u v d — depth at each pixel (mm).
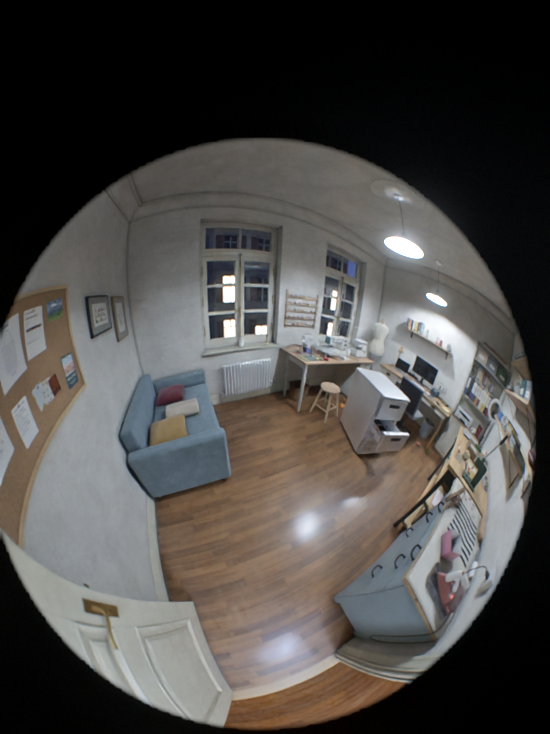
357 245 1561
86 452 599
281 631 734
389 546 1132
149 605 403
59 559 177
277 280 1889
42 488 222
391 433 1440
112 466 867
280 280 1831
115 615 194
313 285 2000
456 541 311
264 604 903
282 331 2350
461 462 690
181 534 1264
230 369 2299
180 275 1363
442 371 1775
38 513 162
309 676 377
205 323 1991
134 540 839
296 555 1192
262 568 1117
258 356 2469
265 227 1313
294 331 2416
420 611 209
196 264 1349
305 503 1541
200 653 453
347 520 1390
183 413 1646
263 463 1879
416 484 1598
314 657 523
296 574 1076
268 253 1620
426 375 2022
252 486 1669
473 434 1213
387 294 2266
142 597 580
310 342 2357
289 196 748
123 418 1188
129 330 1392
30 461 176
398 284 1896
